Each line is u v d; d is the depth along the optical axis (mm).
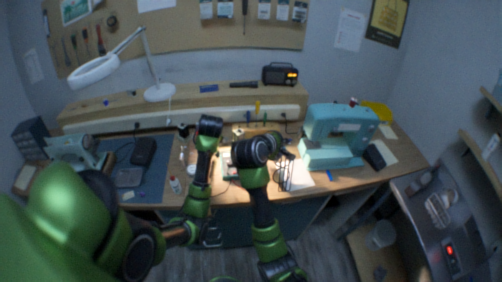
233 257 1356
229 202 768
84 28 649
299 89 1090
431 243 549
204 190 582
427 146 983
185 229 471
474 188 523
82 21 641
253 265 1313
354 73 1179
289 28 926
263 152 444
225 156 902
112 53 455
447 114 765
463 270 301
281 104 1076
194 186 579
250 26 902
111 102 956
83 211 125
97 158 756
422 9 706
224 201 770
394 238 1074
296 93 1049
